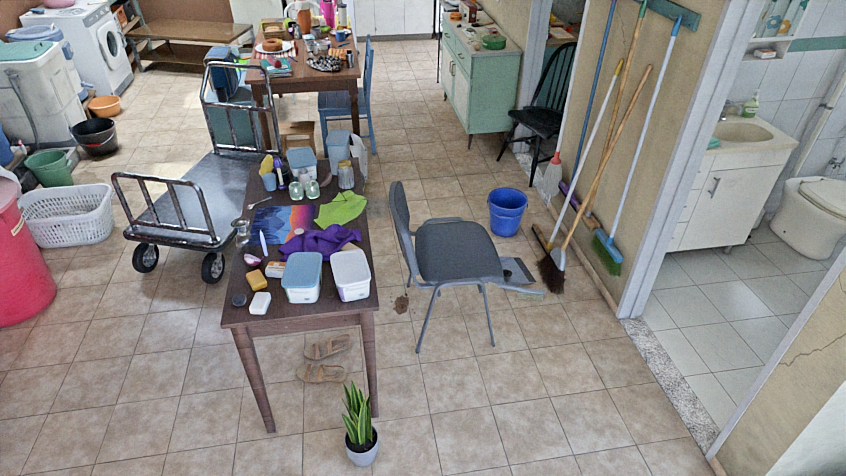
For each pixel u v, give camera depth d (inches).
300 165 99.82
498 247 134.53
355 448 85.24
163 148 176.36
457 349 107.70
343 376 101.32
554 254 120.17
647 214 99.51
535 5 145.70
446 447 90.47
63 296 119.79
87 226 134.08
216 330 111.68
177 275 125.57
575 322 113.82
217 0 262.29
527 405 97.21
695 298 119.57
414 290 121.65
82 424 93.93
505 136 180.43
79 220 128.76
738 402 97.69
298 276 74.78
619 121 106.29
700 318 114.62
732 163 111.82
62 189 137.36
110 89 203.31
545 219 144.42
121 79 212.03
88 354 106.50
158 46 241.51
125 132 185.67
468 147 176.33
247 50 237.78
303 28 178.44
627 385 100.87
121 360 105.28
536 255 131.99
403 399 98.14
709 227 122.87
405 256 94.06
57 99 164.62
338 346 105.95
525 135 170.69
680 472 87.16
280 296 77.13
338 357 105.97
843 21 113.20
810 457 74.73
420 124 191.81
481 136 184.31
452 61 179.76
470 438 91.83
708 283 123.62
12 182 107.48
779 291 121.53
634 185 103.02
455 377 102.15
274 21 191.51
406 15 260.36
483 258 103.32
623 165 106.37
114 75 206.20
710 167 111.49
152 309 116.56
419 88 219.40
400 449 90.15
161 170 164.80
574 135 127.46
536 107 162.57
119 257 130.85
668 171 91.52
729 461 83.54
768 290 121.78
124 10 234.11
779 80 119.79
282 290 78.15
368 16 257.67
